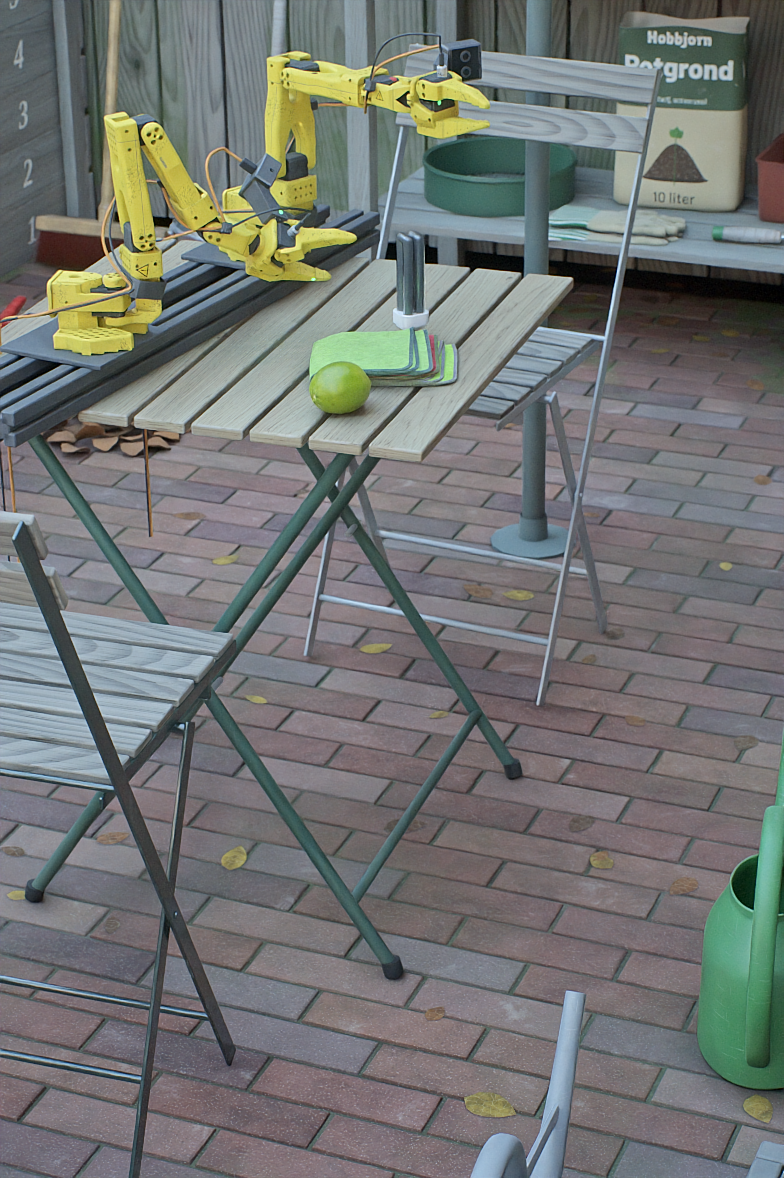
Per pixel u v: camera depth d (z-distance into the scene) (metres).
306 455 3.286
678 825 3.277
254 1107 2.746
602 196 4.968
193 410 2.723
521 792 3.359
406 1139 2.692
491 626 3.823
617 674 3.666
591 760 3.437
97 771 2.437
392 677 3.674
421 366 2.779
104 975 2.983
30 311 3.025
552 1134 2.444
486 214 4.850
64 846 3.072
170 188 2.729
